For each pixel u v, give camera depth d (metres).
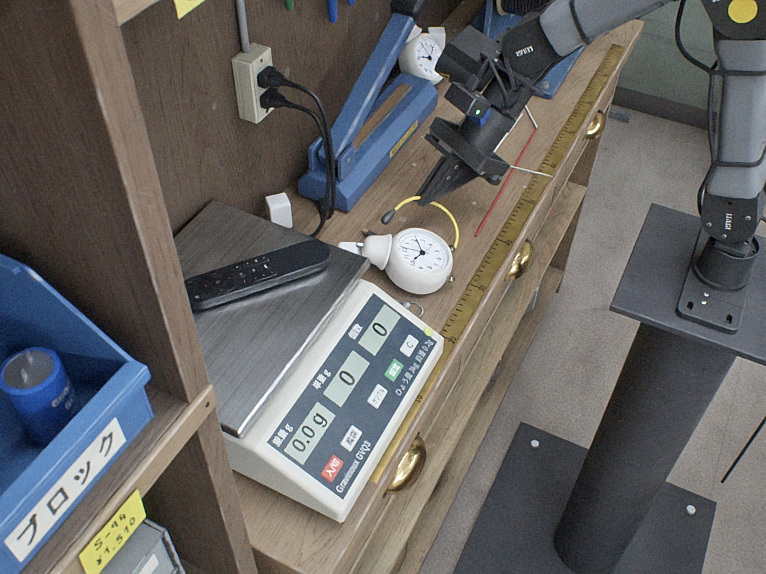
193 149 0.903
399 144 1.204
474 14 1.536
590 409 1.847
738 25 0.753
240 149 0.997
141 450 0.478
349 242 1.002
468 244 1.076
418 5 1.135
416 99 1.243
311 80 1.106
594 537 1.436
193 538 0.696
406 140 1.228
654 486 1.287
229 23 0.881
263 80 0.918
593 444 1.330
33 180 0.404
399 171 1.185
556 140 1.247
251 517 0.789
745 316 0.960
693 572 1.563
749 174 0.862
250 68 0.903
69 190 0.394
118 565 0.559
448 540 1.612
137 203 0.380
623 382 1.172
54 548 0.433
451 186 1.044
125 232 0.396
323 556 0.762
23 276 0.439
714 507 1.663
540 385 1.893
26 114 0.366
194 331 0.474
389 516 1.241
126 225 0.390
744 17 0.745
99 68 0.325
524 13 1.272
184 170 0.901
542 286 2.001
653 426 1.154
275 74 0.920
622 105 2.736
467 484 1.703
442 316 0.983
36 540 0.424
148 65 0.782
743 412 1.850
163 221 0.405
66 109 0.348
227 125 0.950
